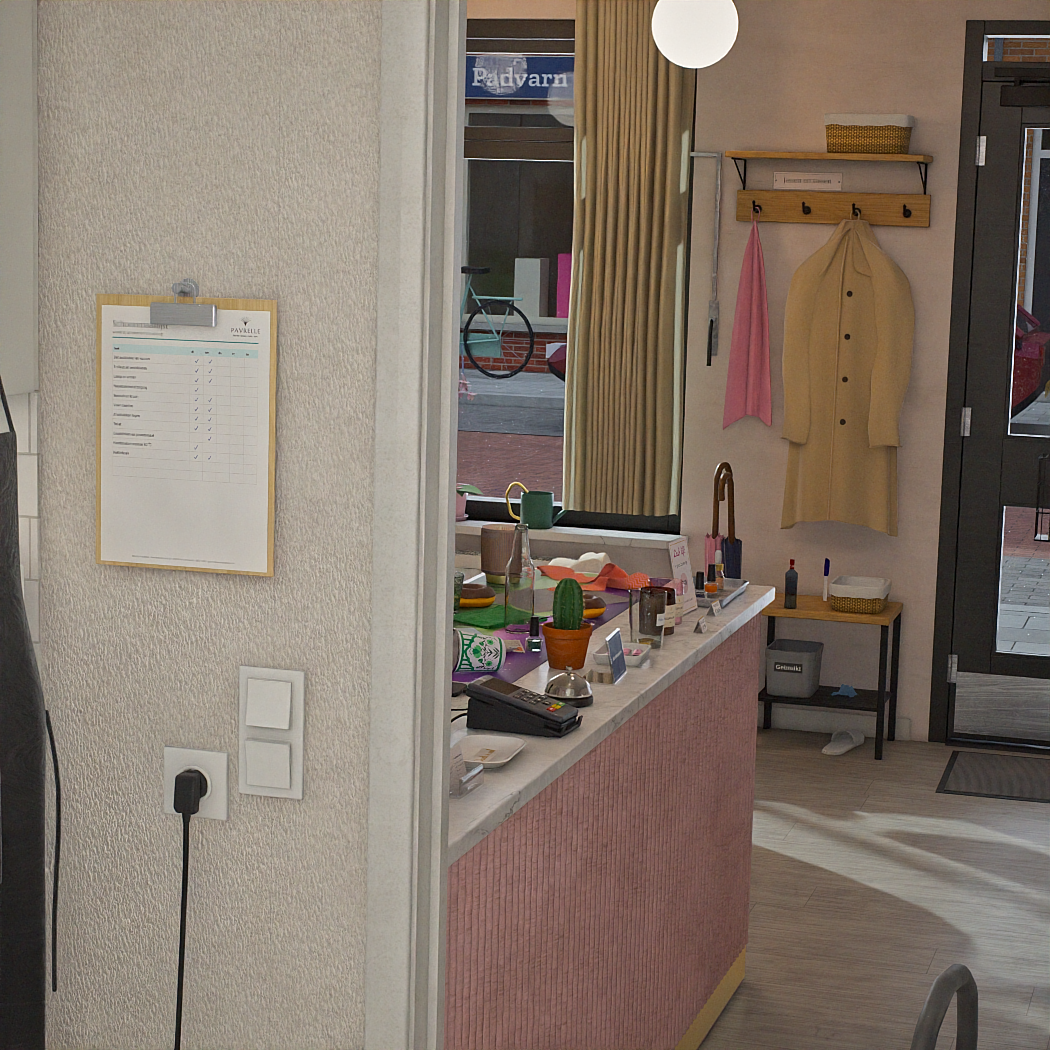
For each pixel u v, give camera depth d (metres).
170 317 2.630
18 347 2.658
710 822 4.687
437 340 2.590
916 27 7.241
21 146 2.634
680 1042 4.589
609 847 3.917
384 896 2.650
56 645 2.751
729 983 5.028
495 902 3.311
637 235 7.374
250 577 2.663
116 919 2.775
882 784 6.964
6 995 2.697
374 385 2.587
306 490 2.628
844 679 7.582
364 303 2.578
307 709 2.664
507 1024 3.404
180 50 2.604
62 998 2.812
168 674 2.711
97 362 2.673
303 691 2.655
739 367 7.494
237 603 2.673
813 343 7.339
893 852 6.246
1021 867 6.138
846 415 7.312
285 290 2.604
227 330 2.620
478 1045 3.280
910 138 7.291
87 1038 2.809
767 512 7.586
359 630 2.631
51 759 2.773
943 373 7.356
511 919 3.384
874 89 7.305
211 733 2.705
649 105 7.292
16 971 2.700
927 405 7.385
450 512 2.636
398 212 2.537
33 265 2.680
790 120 7.396
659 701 4.190
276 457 2.634
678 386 7.448
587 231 7.408
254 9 2.571
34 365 2.697
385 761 2.628
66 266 2.682
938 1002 1.284
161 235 2.641
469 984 3.211
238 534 2.645
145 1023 2.782
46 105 2.662
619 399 7.444
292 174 2.583
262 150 2.590
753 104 7.425
